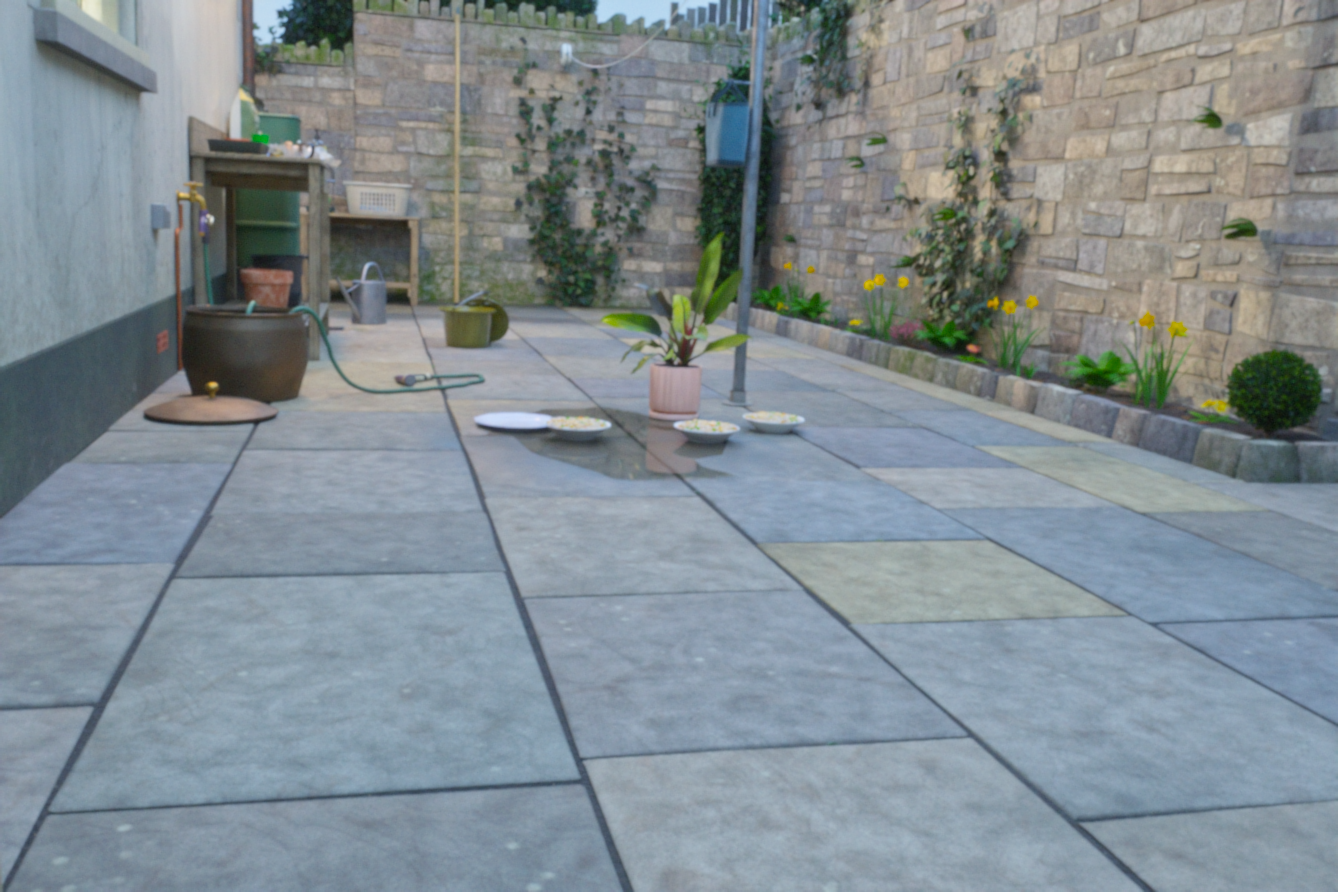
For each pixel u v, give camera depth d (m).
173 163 4.591
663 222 9.302
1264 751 1.627
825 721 1.649
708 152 4.436
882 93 7.218
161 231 4.341
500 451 3.430
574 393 4.641
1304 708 1.805
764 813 1.381
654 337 7.098
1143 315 4.334
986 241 5.877
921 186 6.698
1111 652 1.993
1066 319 5.283
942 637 2.028
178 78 4.697
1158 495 3.281
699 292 4.152
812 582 2.306
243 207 6.240
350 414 3.917
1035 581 2.389
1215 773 1.551
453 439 3.574
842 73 7.848
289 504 2.699
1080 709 1.742
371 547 2.386
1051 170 5.409
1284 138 4.026
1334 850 1.364
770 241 8.861
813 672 1.831
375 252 8.830
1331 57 3.823
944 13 6.448
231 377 3.969
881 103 7.233
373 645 1.850
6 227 2.515
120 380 3.633
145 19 4.018
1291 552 2.722
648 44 9.026
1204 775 1.544
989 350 5.947
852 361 6.331
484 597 2.113
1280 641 2.093
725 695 1.723
